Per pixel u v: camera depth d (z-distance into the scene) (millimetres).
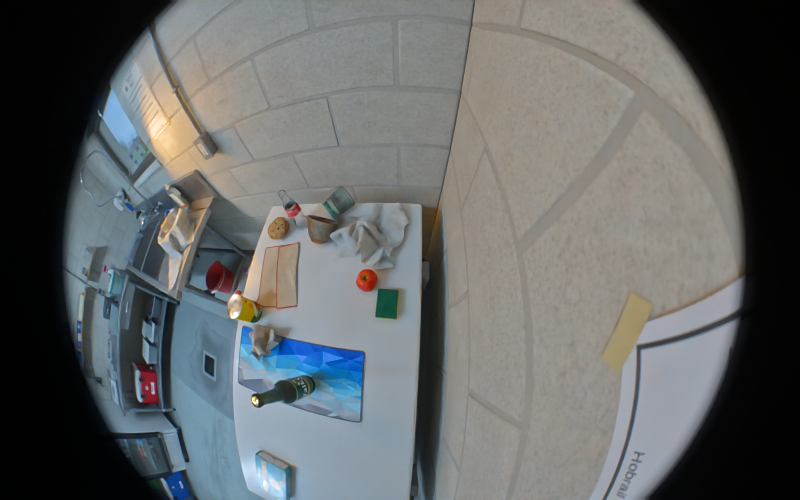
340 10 185
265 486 210
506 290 226
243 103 361
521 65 129
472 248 375
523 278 190
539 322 150
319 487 274
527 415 127
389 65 342
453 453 291
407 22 229
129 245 652
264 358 453
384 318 515
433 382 697
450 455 307
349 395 428
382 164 671
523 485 74
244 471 237
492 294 268
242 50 198
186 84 180
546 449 80
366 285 509
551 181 135
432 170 687
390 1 175
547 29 62
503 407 175
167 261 555
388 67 347
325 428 381
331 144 580
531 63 111
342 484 292
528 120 152
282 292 545
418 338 501
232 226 1074
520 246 199
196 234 618
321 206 682
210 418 806
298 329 502
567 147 105
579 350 92
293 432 363
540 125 134
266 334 473
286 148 571
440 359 618
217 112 348
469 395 294
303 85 367
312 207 682
